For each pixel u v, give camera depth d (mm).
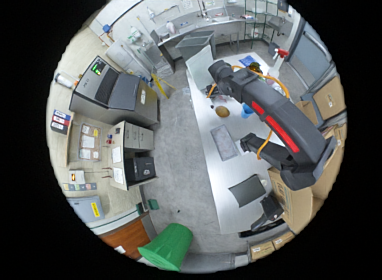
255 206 328
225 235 792
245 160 437
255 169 404
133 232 658
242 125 497
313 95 819
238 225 308
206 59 457
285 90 103
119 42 1033
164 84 2114
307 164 63
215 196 418
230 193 402
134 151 1519
